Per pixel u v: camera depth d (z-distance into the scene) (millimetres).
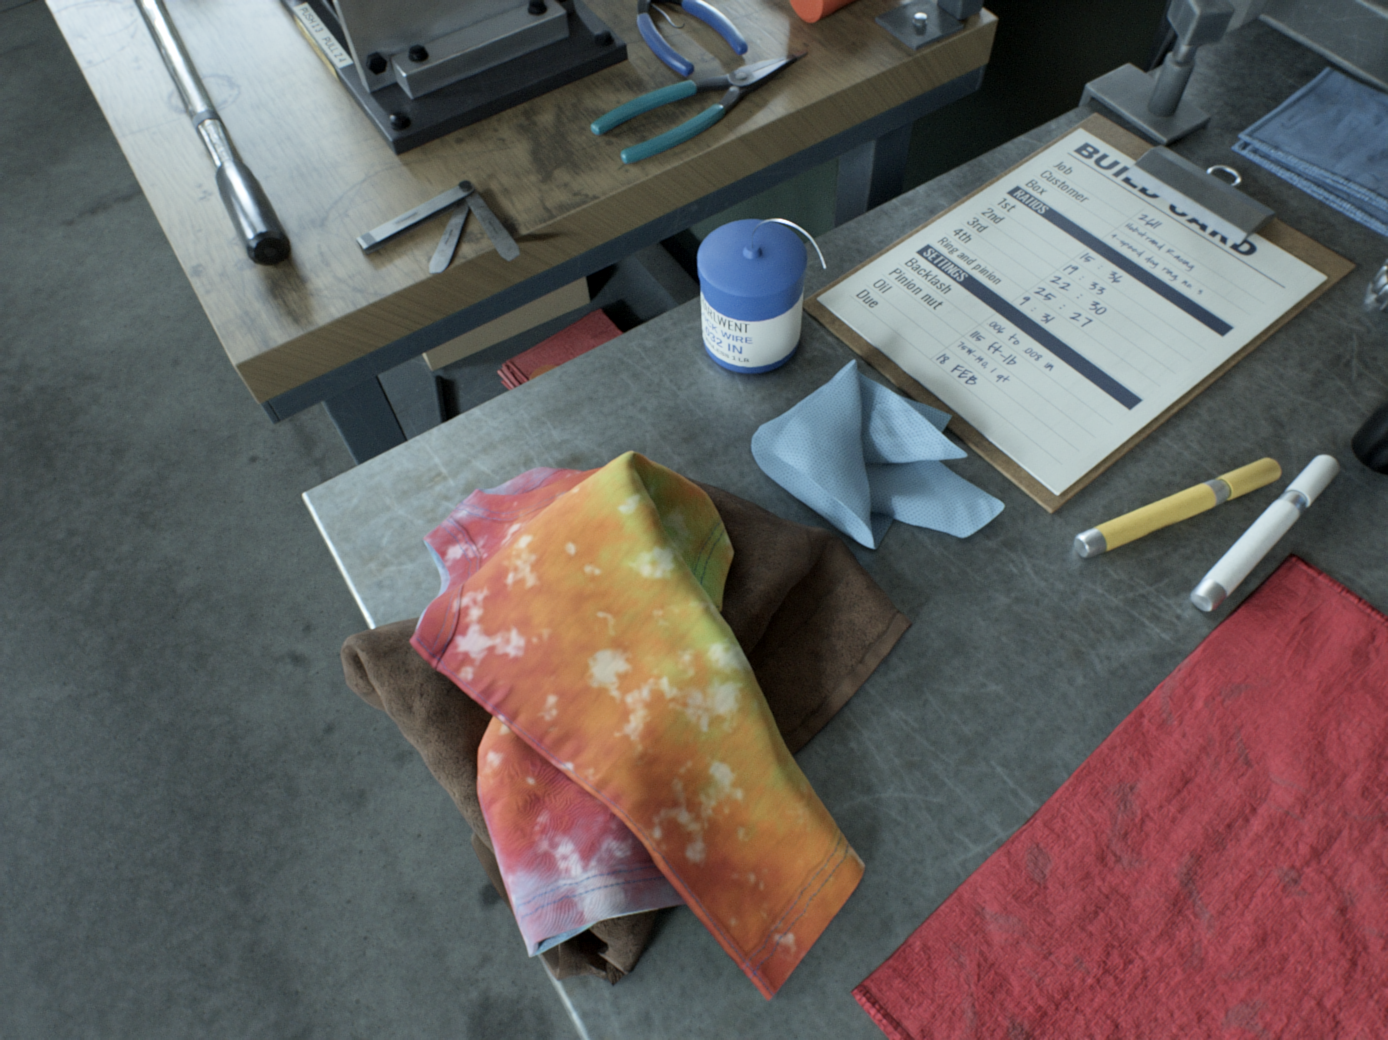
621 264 1699
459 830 1420
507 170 802
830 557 589
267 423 1829
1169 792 516
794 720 541
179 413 1850
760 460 618
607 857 463
